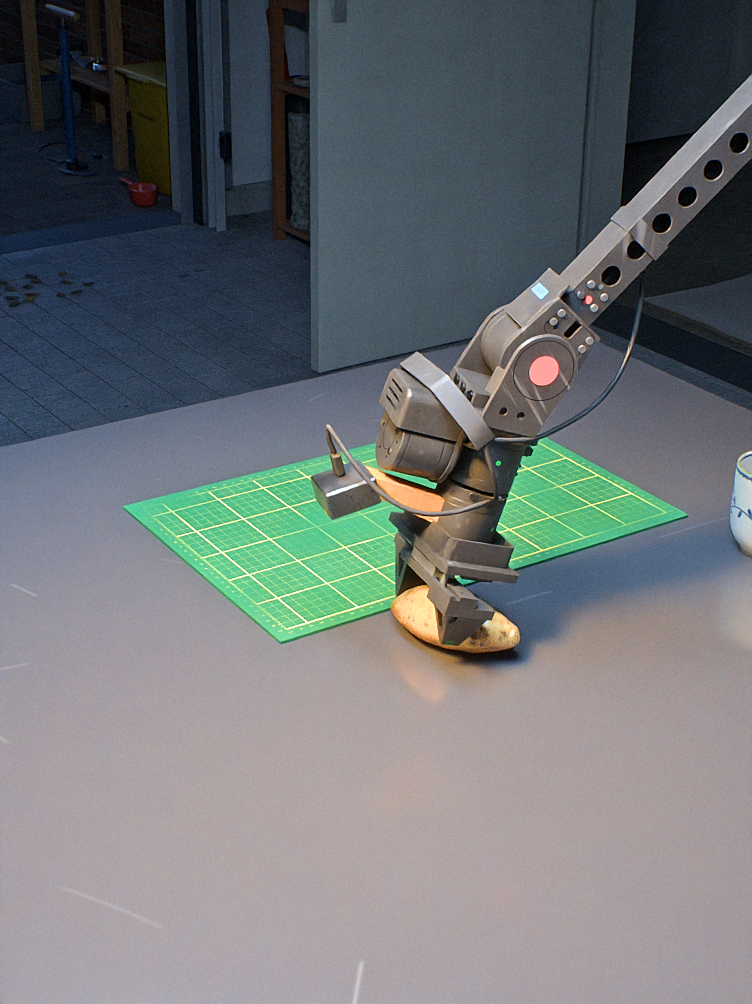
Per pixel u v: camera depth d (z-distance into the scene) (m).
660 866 1.089
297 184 5.310
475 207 4.443
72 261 5.238
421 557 1.296
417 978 0.990
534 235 4.601
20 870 1.078
